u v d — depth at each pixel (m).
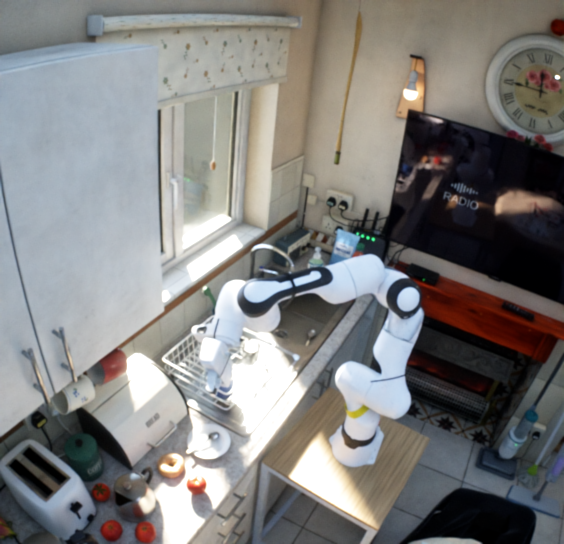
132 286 1.065
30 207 0.725
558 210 1.736
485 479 2.393
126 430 1.316
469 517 1.518
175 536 1.152
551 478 2.114
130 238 1.001
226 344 1.244
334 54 2.053
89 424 1.322
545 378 2.214
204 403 1.603
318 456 1.547
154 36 1.161
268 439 1.493
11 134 0.635
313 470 1.494
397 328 1.313
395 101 2.018
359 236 2.371
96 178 0.845
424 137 1.905
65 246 0.833
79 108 0.741
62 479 1.105
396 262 2.398
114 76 0.782
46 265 0.803
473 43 1.709
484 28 1.652
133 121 0.875
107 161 0.854
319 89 2.178
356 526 2.130
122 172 0.904
